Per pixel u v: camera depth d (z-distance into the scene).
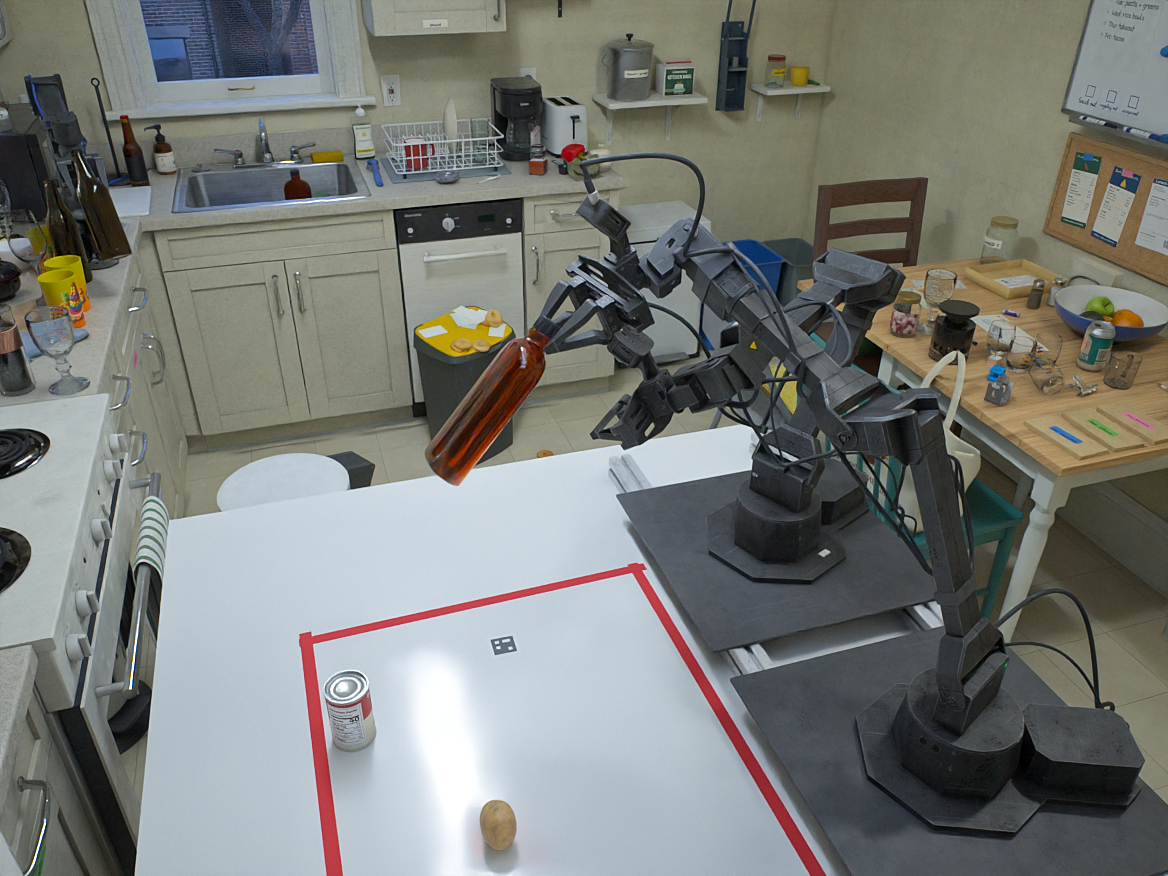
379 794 1.080
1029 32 2.936
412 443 3.490
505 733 1.158
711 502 1.507
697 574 1.351
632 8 3.640
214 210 2.965
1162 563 2.755
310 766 1.114
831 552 1.382
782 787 1.091
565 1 3.549
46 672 1.331
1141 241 2.655
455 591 1.387
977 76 3.180
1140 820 1.001
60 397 1.903
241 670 1.248
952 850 0.970
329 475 2.220
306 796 1.077
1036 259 3.057
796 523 1.331
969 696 0.967
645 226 3.733
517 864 1.004
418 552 1.467
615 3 3.611
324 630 1.314
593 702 1.202
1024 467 2.180
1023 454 2.176
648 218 3.821
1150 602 2.740
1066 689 2.445
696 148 4.021
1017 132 3.049
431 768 1.112
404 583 1.402
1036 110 2.959
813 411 0.986
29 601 1.369
